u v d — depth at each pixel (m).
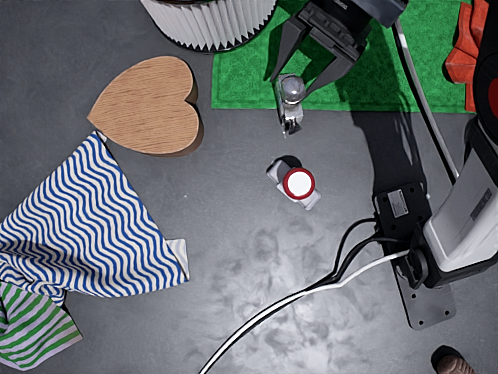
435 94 0.559
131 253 0.554
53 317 0.541
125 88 0.506
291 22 0.441
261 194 0.559
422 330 0.554
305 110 0.562
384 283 0.556
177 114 0.505
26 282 0.501
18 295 0.548
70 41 0.565
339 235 0.558
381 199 0.548
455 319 0.555
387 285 0.556
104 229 0.553
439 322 0.544
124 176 0.558
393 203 0.548
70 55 0.564
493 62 0.218
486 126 0.242
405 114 0.562
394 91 0.559
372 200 0.558
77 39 0.565
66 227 0.551
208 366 0.546
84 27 0.566
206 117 0.562
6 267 0.523
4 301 0.545
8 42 0.565
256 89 0.559
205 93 0.563
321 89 0.559
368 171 0.560
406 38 0.561
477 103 0.246
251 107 0.558
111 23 0.566
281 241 0.558
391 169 0.560
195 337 0.554
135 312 0.555
